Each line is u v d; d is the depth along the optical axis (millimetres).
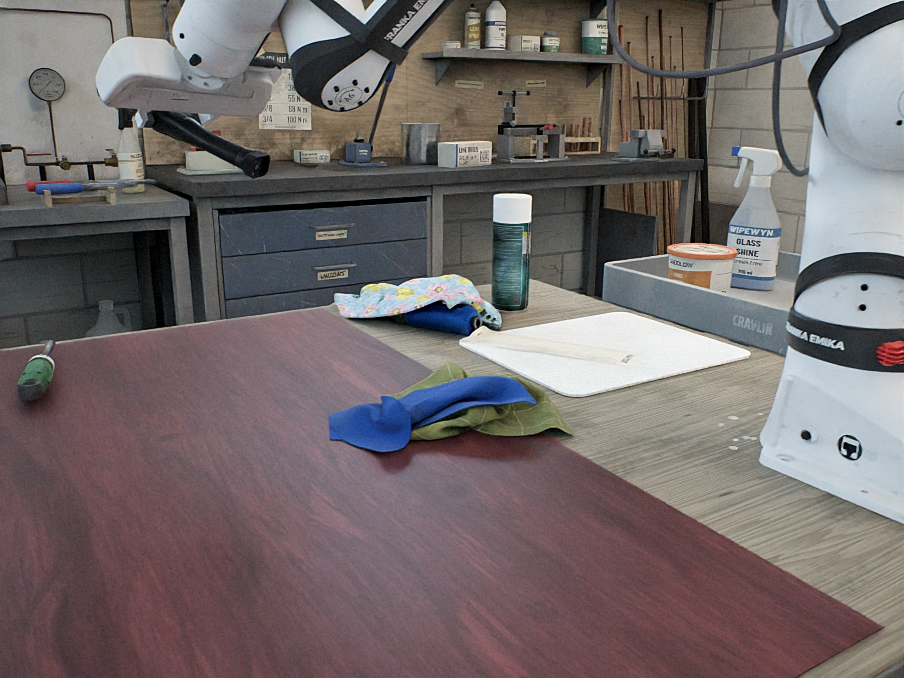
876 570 585
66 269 2798
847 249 694
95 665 478
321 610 531
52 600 539
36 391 874
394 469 734
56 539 614
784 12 648
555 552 601
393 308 1188
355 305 1247
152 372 989
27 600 539
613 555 598
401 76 3263
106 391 924
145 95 905
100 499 675
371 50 816
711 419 862
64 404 884
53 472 723
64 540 613
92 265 2841
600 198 3971
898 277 685
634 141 3170
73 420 840
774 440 766
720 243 4192
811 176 757
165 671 473
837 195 731
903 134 593
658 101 4023
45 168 2661
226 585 557
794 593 553
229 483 705
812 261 726
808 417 735
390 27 799
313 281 2579
